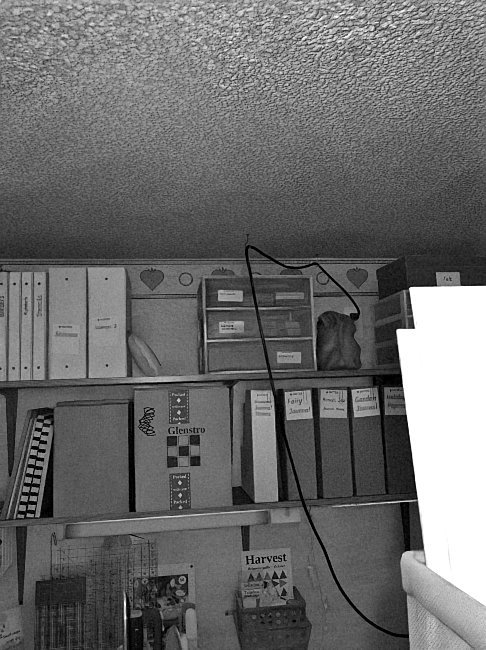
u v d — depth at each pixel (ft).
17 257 5.970
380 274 6.314
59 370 5.064
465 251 6.452
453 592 0.888
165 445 4.987
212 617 5.869
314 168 3.821
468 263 5.878
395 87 2.810
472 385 1.141
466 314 1.186
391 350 6.520
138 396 5.005
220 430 5.074
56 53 2.428
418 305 1.176
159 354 6.123
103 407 5.028
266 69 2.609
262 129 3.215
